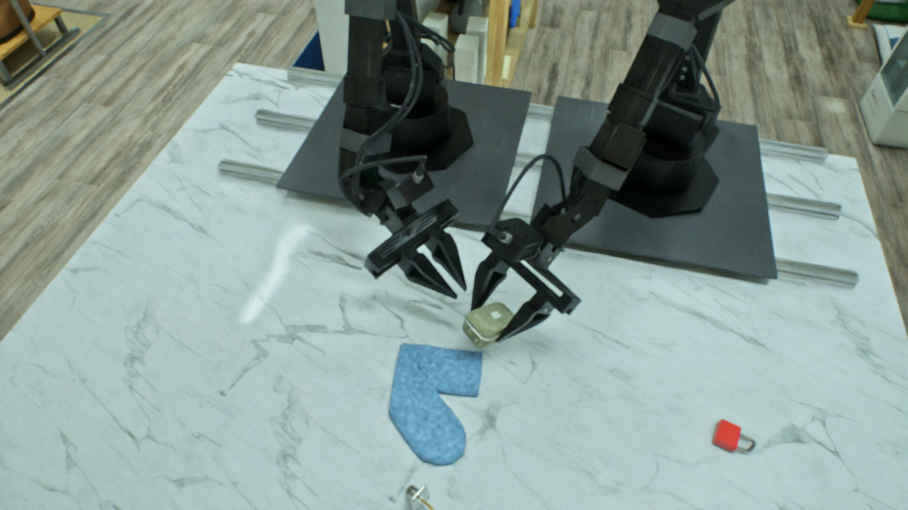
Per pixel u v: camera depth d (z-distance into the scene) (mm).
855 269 960
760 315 899
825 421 792
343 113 1152
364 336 864
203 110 1194
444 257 845
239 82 1256
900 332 884
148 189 1048
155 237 978
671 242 954
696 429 782
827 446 770
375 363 836
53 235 1987
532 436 772
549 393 811
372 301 904
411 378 804
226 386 810
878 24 2957
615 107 723
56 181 2151
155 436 764
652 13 2988
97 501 712
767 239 962
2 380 810
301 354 843
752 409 802
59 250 1946
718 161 1081
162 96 2483
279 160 1103
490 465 747
